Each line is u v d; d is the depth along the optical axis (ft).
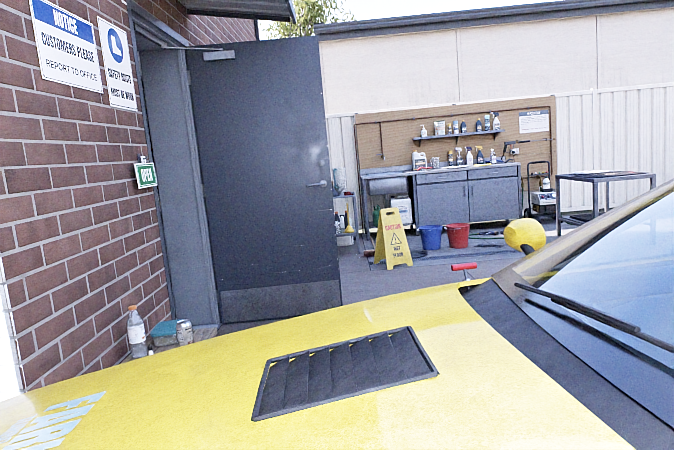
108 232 6.957
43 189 5.536
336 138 23.578
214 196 11.880
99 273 6.602
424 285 14.172
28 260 5.163
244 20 19.861
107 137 7.192
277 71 11.534
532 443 1.702
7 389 4.936
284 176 11.886
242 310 12.305
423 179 21.546
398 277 15.296
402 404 2.124
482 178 21.581
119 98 7.663
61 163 5.937
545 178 22.390
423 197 21.645
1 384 4.926
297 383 2.583
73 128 6.273
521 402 1.961
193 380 2.950
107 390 3.144
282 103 11.642
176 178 11.978
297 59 11.516
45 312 5.370
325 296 12.348
